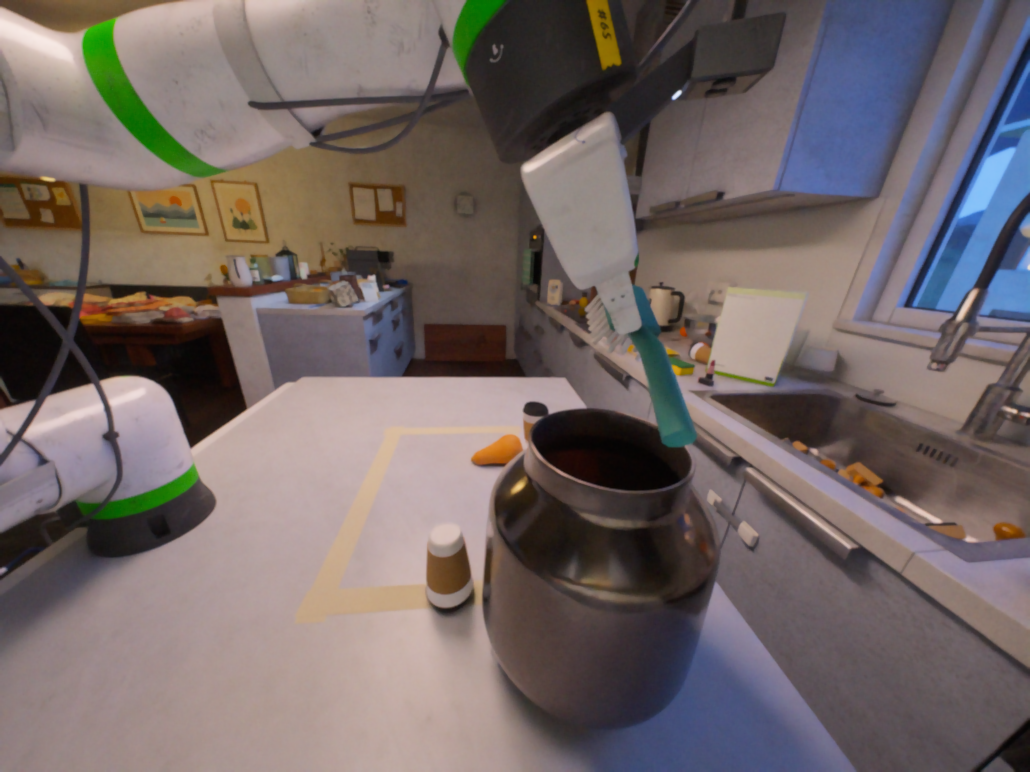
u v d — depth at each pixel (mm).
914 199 939
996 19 800
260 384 2127
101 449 442
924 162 905
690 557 275
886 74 870
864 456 896
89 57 292
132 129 317
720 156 1136
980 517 694
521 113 197
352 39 288
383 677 379
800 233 1213
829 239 1117
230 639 410
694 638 298
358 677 378
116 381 501
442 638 420
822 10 808
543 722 348
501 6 176
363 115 3205
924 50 859
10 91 259
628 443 408
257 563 509
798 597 606
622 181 158
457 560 431
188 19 285
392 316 2901
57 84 279
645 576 261
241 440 828
